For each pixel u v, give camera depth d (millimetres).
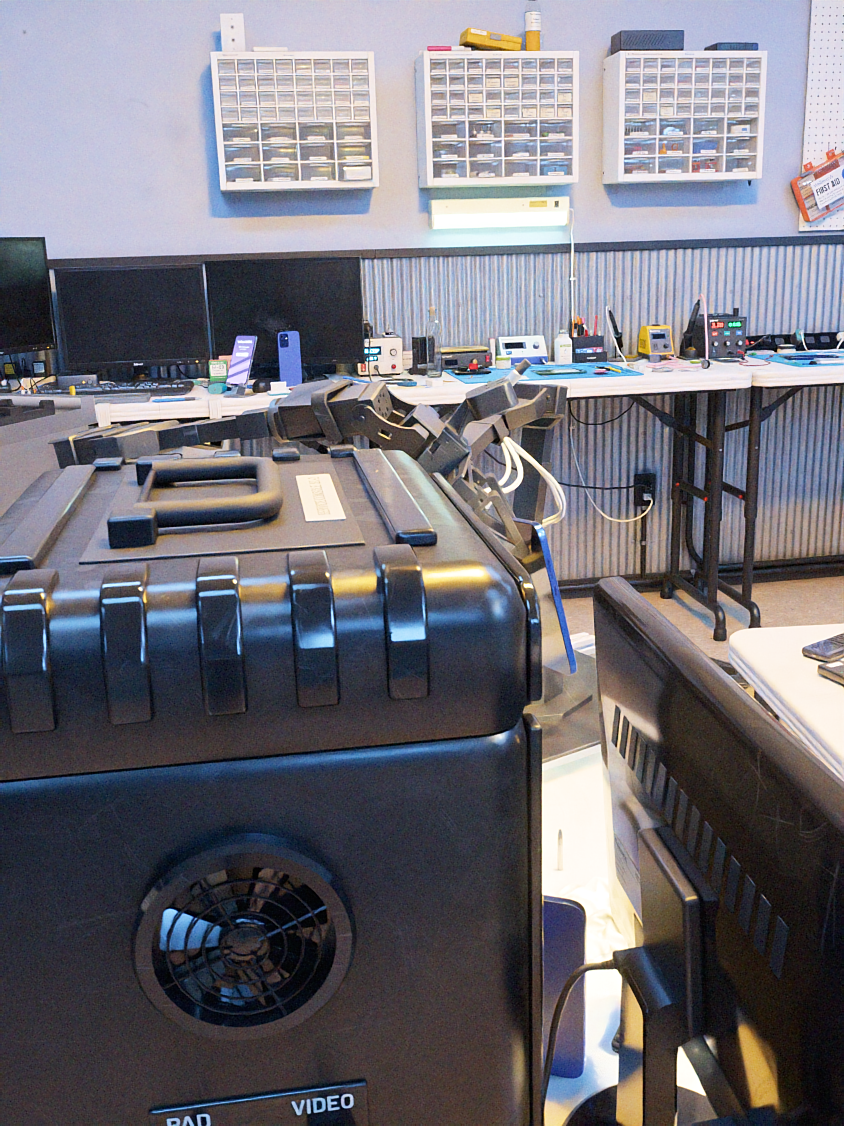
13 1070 596
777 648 1892
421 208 3771
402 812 593
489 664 579
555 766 1486
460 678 578
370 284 3788
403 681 568
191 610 555
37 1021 591
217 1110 619
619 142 3661
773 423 4174
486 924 619
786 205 3988
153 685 553
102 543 642
